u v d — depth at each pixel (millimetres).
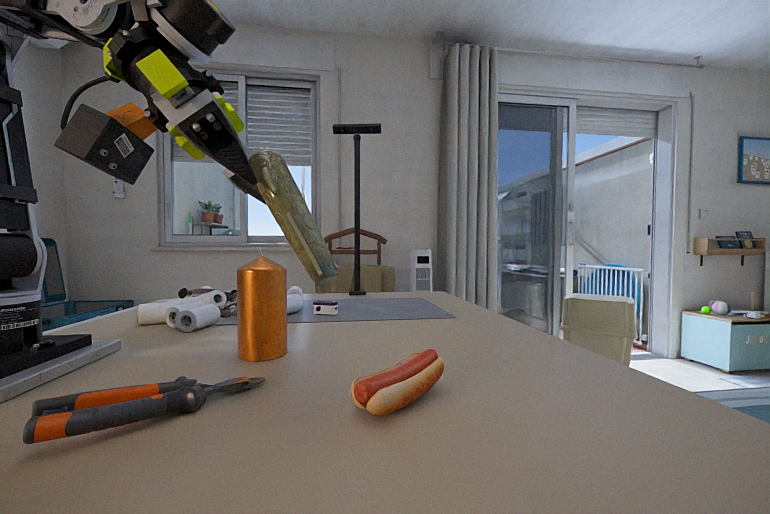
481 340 582
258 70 2339
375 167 2456
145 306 687
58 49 2138
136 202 2243
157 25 317
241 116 2348
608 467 242
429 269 2175
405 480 228
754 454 258
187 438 278
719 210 2875
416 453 259
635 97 2740
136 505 205
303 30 2355
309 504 207
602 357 491
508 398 355
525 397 357
